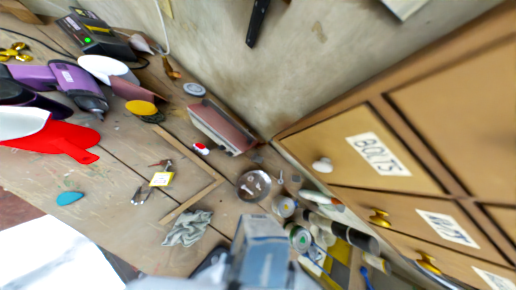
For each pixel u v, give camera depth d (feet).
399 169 0.371
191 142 1.202
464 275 0.581
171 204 0.929
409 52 0.472
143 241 0.783
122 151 0.916
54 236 0.929
